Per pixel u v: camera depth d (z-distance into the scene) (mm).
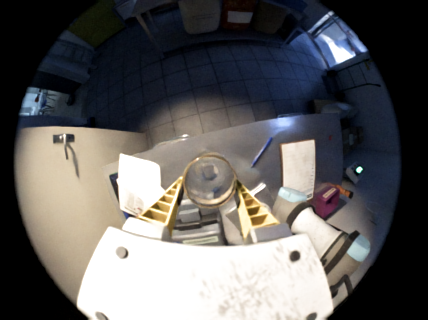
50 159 190
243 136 422
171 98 1202
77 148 377
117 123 1237
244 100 1201
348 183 531
